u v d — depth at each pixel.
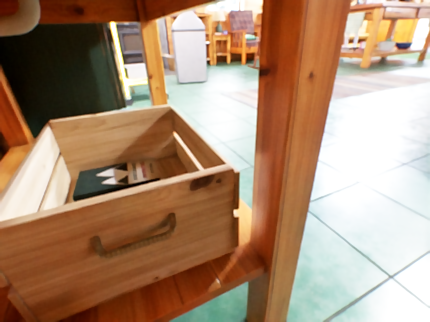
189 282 0.335
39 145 0.419
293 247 0.351
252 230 0.374
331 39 0.217
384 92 2.287
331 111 1.798
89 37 0.873
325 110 0.255
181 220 0.307
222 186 0.311
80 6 0.728
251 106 1.970
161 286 0.331
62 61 0.868
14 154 0.730
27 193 0.331
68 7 0.716
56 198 0.441
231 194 0.324
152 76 0.885
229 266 0.357
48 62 0.851
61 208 0.243
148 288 0.329
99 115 0.535
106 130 0.554
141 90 2.708
